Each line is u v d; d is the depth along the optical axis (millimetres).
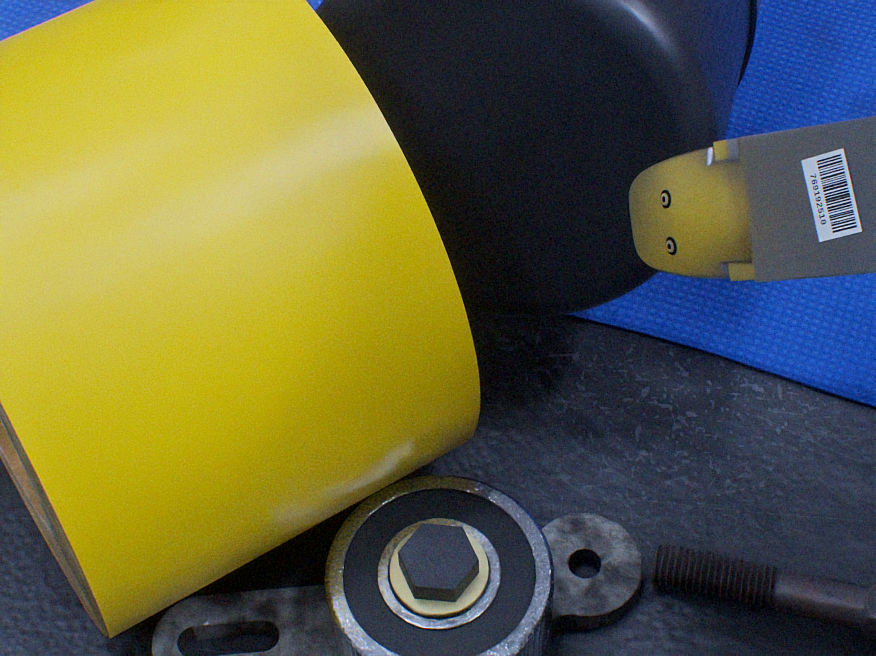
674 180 334
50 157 367
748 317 505
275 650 442
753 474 477
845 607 438
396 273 382
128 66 381
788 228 302
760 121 549
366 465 406
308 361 378
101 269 361
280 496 395
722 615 453
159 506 375
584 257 434
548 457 482
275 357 374
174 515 379
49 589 463
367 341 383
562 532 459
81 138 370
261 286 370
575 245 433
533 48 402
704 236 328
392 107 421
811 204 297
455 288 389
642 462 480
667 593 457
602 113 408
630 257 431
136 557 380
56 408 357
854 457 480
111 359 360
